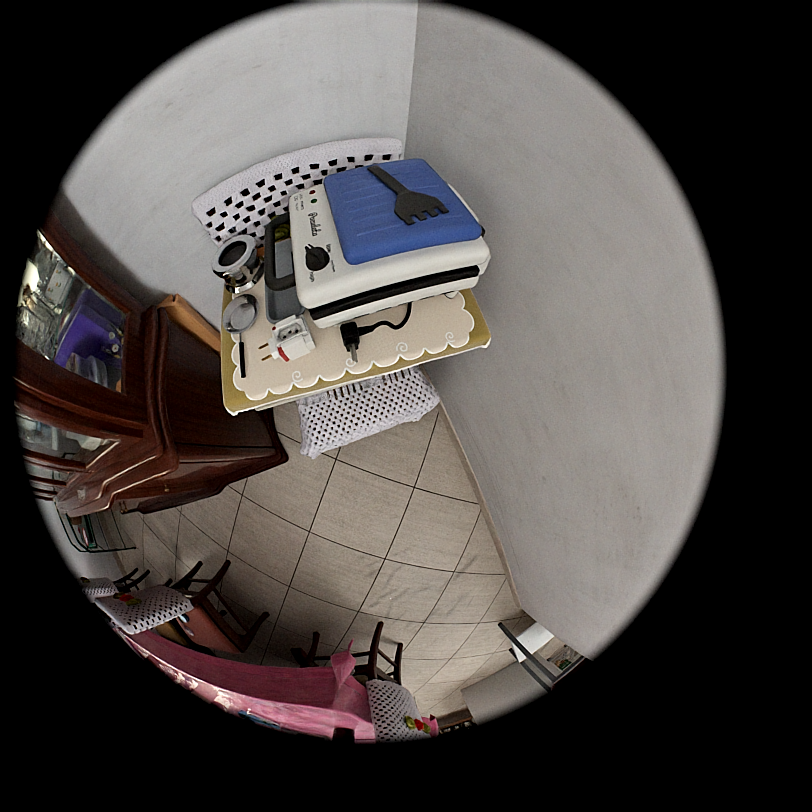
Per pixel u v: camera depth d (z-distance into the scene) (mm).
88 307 243
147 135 116
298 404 739
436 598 867
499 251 411
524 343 455
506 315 481
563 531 409
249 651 620
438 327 359
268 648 667
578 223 203
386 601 872
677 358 89
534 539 575
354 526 1018
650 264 104
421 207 236
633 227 107
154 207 287
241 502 1029
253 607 803
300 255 269
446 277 289
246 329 343
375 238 235
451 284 306
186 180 295
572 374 337
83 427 157
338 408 710
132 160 136
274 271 287
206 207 296
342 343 349
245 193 335
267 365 338
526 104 128
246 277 366
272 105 244
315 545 979
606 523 241
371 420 704
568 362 340
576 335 301
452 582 899
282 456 1077
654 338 133
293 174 343
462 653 661
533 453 528
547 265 308
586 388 306
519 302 422
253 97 202
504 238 378
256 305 359
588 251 210
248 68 121
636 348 174
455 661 630
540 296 357
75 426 137
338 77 225
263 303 369
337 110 317
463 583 891
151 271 426
